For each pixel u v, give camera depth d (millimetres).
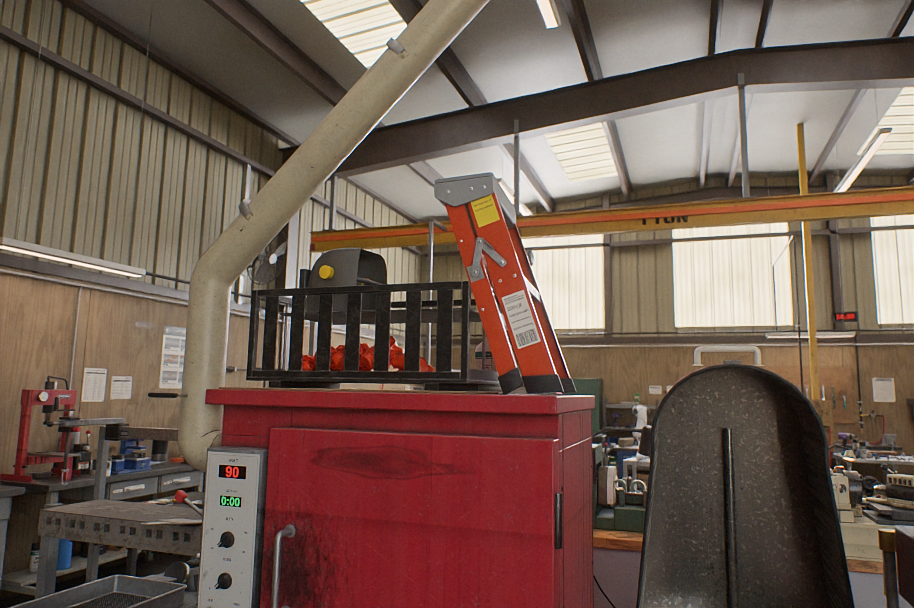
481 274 1655
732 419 1760
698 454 1780
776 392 1731
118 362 5629
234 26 6008
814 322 8198
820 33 6478
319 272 1865
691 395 1802
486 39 6472
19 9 5064
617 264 11415
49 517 2995
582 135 8956
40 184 5194
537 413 1462
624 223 6775
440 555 1497
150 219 6271
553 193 11370
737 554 1722
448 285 1689
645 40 6658
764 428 1731
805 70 6379
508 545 1447
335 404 1636
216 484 1716
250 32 5779
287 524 1642
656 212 6550
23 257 5037
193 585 2006
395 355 1775
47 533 2967
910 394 9501
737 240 10796
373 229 7784
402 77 1768
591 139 9114
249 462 1691
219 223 7207
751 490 1727
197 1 5618
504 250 1653
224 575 1659
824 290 10253
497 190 1750
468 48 6616
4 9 4949
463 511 1493
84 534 2892
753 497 1723
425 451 1544
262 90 7211
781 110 8270
